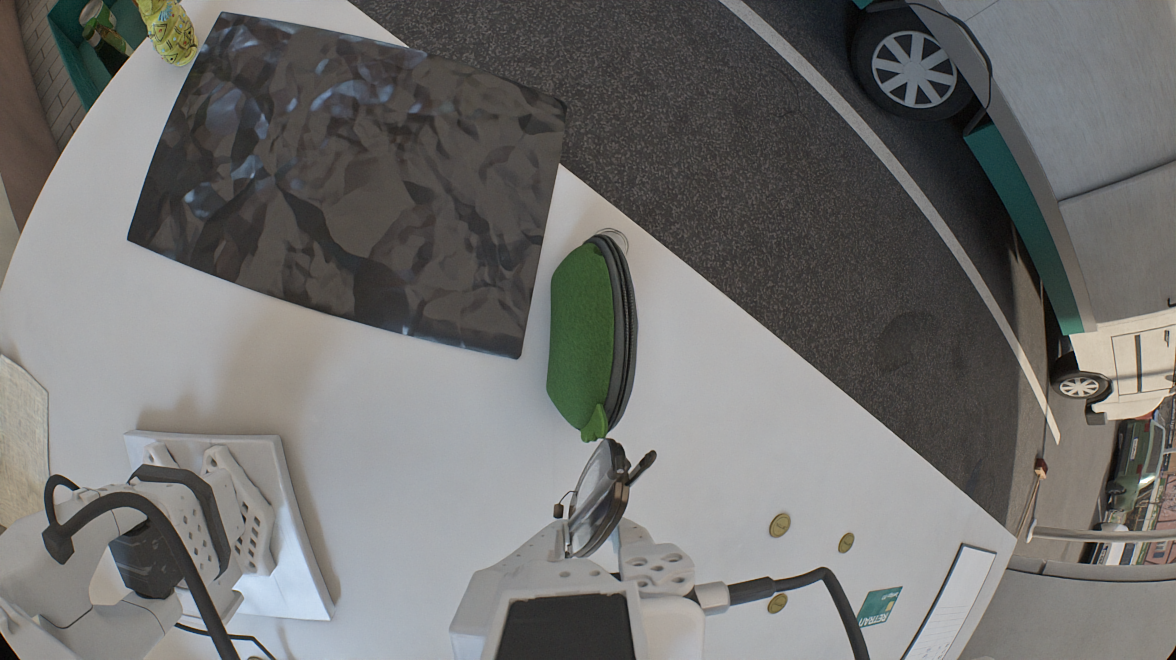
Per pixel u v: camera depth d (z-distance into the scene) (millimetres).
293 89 266
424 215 279
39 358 140
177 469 129
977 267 1878
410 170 282
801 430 331
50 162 615
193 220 225
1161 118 626
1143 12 502
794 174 1517
